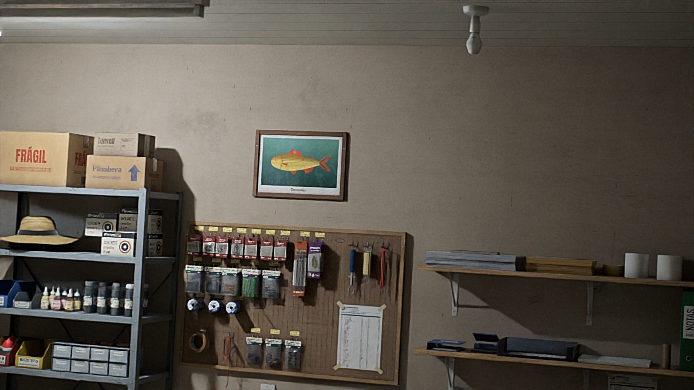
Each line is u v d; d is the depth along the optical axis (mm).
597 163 5268
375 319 5510
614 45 5239
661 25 4700
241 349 5698
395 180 5534
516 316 5344
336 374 5555
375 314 5511
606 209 5249
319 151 5641
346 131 5614
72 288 5757
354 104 5608
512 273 5097
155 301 5864
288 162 5684
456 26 4970
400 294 5477
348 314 5549
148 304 5875
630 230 5215
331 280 5581
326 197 5612
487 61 5432
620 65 5257
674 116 5181
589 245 5263
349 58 5625
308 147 5658
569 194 5298
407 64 5541
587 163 5281
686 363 4883
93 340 5629
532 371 5313
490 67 5427
